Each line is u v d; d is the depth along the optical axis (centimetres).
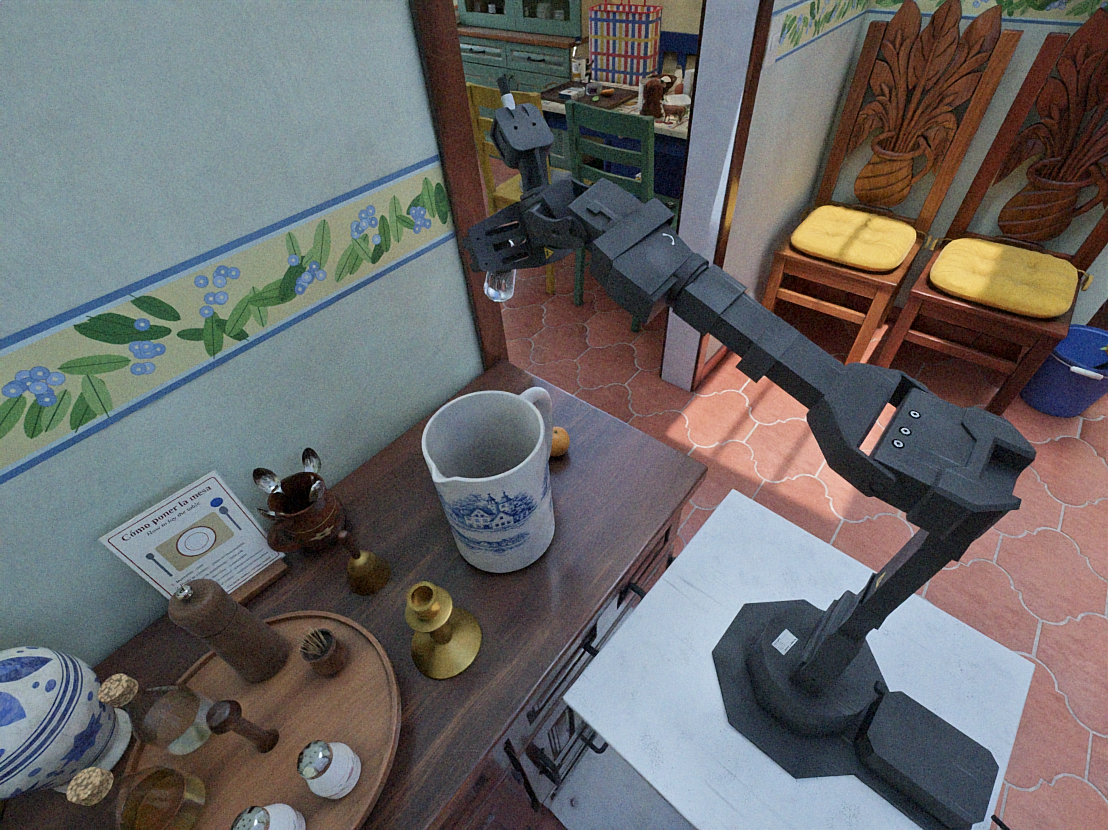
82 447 57.8
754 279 227.8
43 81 44.1
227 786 54.4
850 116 206.1
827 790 58.8
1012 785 125.4
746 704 64.4
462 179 80.4
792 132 186.7
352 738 56.9
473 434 73.0
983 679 65.9
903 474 34.5
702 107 152.5
